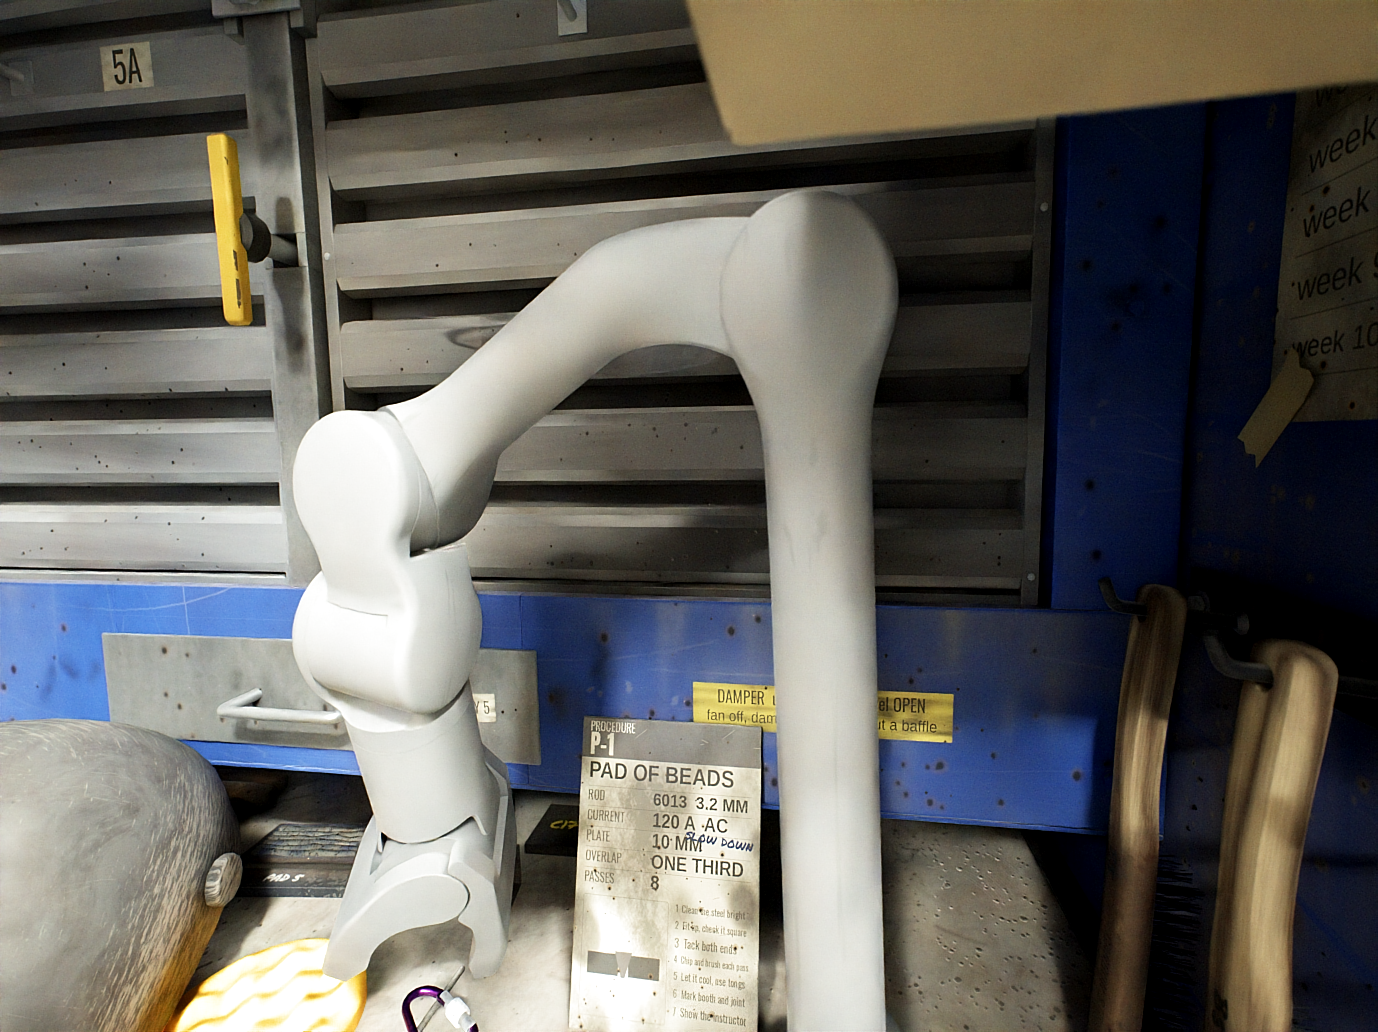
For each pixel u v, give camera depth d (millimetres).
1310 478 323
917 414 461
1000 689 452
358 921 357
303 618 303
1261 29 104
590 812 492
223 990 492
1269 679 266
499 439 292
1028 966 523
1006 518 460
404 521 283
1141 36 104
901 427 462
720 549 492
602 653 499
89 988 389
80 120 562
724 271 230
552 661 506
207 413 602
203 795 497
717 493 530
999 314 444
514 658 508
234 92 525
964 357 451
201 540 569
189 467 563
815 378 225
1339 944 308
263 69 502
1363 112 295
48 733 429
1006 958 531
